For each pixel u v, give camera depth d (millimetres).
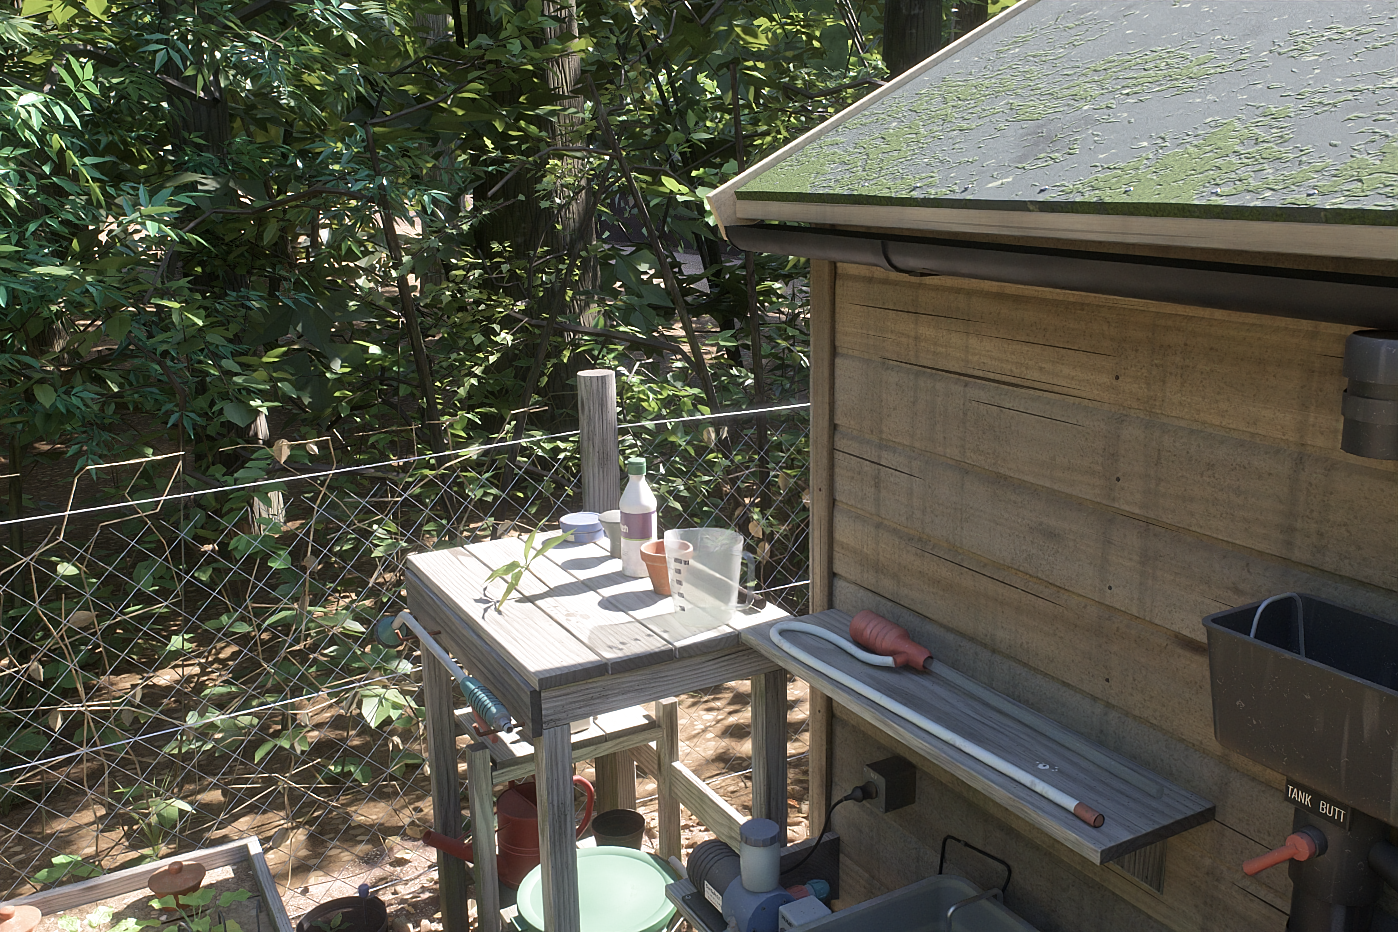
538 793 1871
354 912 2389
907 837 1895
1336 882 1115
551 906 1889
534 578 2199
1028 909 1663
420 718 2708
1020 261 1349
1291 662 1080
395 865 2771
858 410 1851
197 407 3145
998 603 1632
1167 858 1435
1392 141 1116
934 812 1819
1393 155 1092
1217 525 1312
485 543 2405
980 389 1610
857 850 2015
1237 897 1354
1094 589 1478
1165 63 1563
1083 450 1465
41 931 2093
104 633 3519
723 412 4457
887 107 1942
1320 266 1170
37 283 2697
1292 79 1338
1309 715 1077
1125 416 1408
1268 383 1235
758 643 1846
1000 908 1633
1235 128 1289
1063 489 1502
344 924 2322
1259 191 1141
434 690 2361
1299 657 1070
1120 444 1414
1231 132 1285
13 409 2703
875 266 1633
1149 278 1201
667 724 2395
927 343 1690
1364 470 1162
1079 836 1303
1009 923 1618
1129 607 1434
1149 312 1359
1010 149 1536
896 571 1820
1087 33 1834
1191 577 1350
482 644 1965
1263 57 1433
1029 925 1596
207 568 2892
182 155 3819
